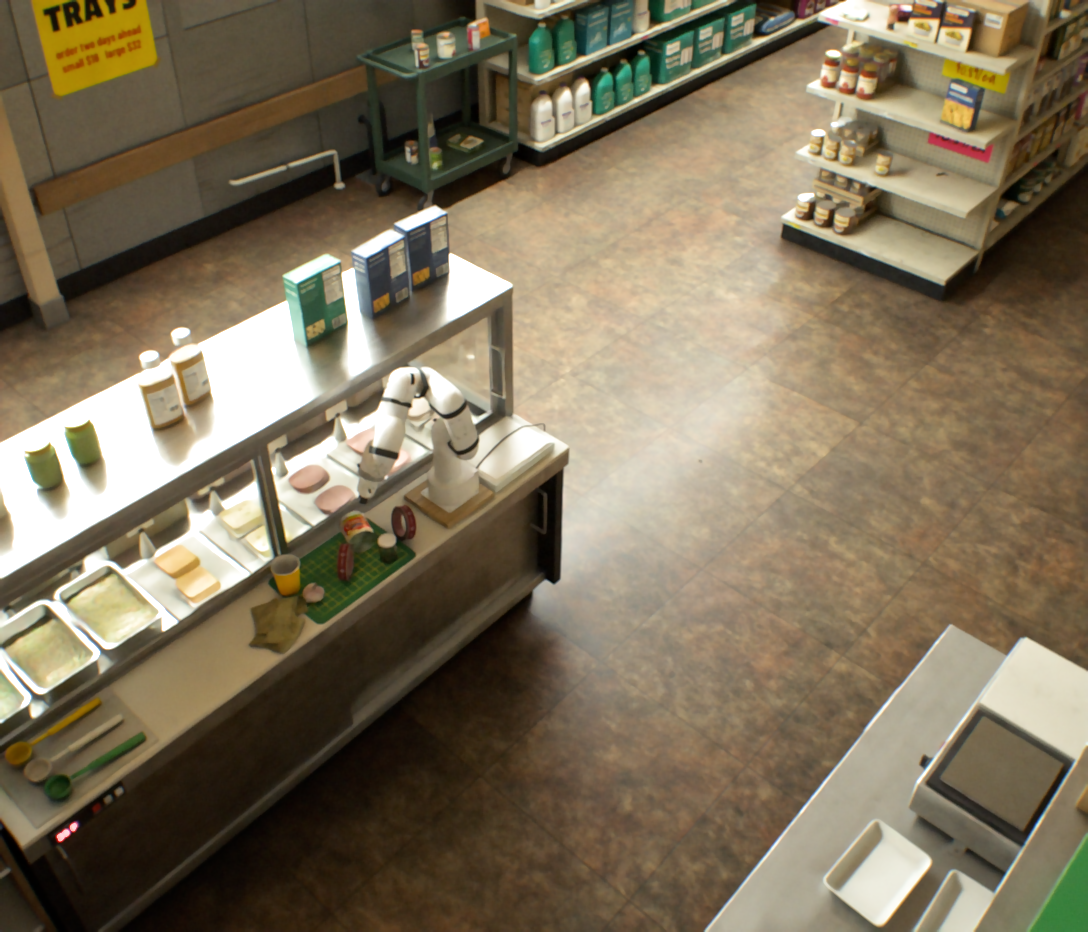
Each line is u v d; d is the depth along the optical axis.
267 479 2.906
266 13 5.705
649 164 6.834
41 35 4.861
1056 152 6.619
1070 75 5.897
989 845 2.273
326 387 2.926
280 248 6.002
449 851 3.303
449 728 3.633
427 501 3.293
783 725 3.658
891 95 5.513
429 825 3.367
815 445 4.766
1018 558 4.260
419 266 3.264
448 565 3.475
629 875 3.251
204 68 5.576
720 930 2.199
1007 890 1.691
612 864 3.276
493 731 3.625
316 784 3.472
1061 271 5.905
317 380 2.949
